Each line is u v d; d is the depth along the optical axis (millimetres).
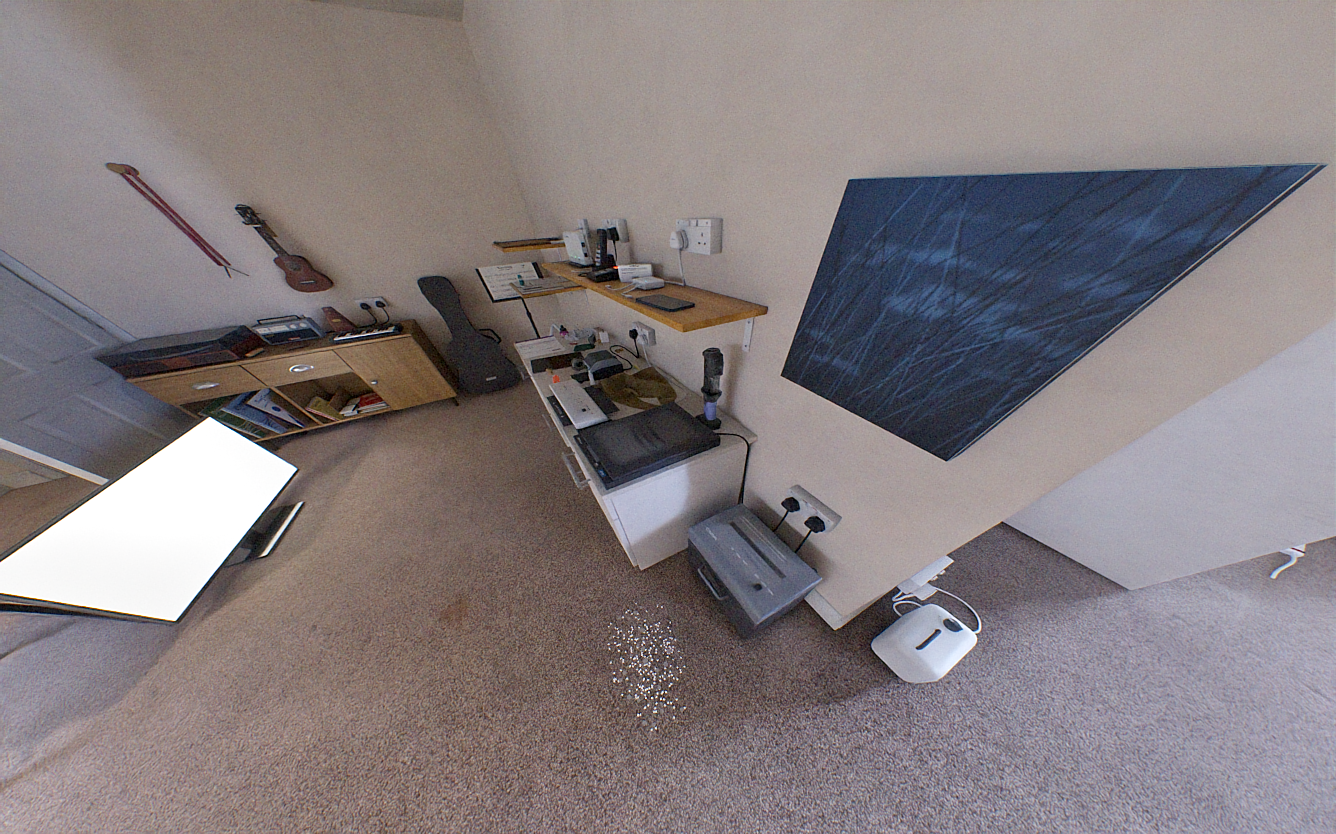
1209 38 226
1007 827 722
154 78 1323
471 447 2018
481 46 1497
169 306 1732
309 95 1513
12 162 1302
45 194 1376
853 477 707
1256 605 1067
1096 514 1111
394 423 2306
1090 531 1145
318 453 2046
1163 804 738
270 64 1419
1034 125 304
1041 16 276
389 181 1804
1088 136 283
